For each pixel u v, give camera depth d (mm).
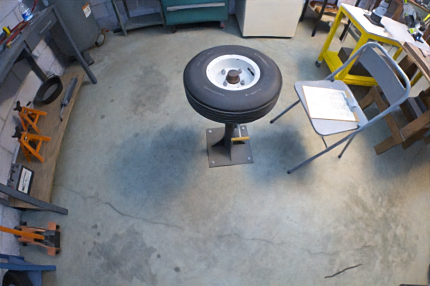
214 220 1116
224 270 983
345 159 1339
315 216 1143
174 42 1890
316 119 930
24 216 970
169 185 1200
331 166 1308
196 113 1463
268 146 1360
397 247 1022
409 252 994
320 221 1128
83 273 880
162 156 1289
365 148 1392
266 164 1297
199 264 992
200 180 1227
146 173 1227
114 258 959
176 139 1354
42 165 1000
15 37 616
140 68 1690
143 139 1342
